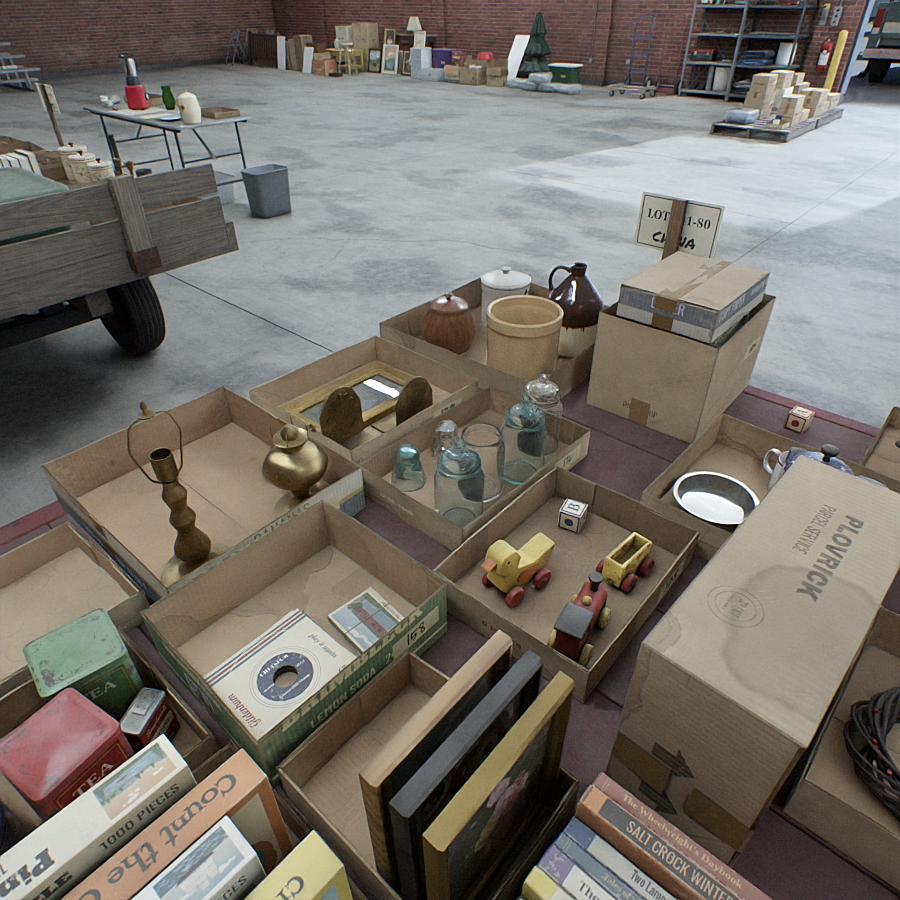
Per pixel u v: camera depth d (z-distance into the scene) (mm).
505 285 1835
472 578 1116
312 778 836
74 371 3374
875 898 725
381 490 1250
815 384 3201
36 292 2359
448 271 4521
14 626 1040
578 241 5031
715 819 627
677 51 11662
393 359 1727
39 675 799
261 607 1063
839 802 730
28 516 1264
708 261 1519
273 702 901
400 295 4174
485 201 5996
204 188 2678
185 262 2745
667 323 1374
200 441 1456
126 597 1088
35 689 895
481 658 668
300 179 6751
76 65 15098
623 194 6158
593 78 12804
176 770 621
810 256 4710
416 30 14708
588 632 990
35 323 3085
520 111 10342
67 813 589
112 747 744
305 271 4544
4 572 1101
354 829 784
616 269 4526
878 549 684
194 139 8620
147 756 633
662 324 1384
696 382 1363
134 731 801
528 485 1242
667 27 11390
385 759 582
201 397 1432
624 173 6850
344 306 4037
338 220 5541
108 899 551
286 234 5236
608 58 12535
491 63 12997
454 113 10231
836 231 5182
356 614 1031
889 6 11659
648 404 1467
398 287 4286
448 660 986
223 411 1491
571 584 1104
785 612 615
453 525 1130
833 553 678
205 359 3471
